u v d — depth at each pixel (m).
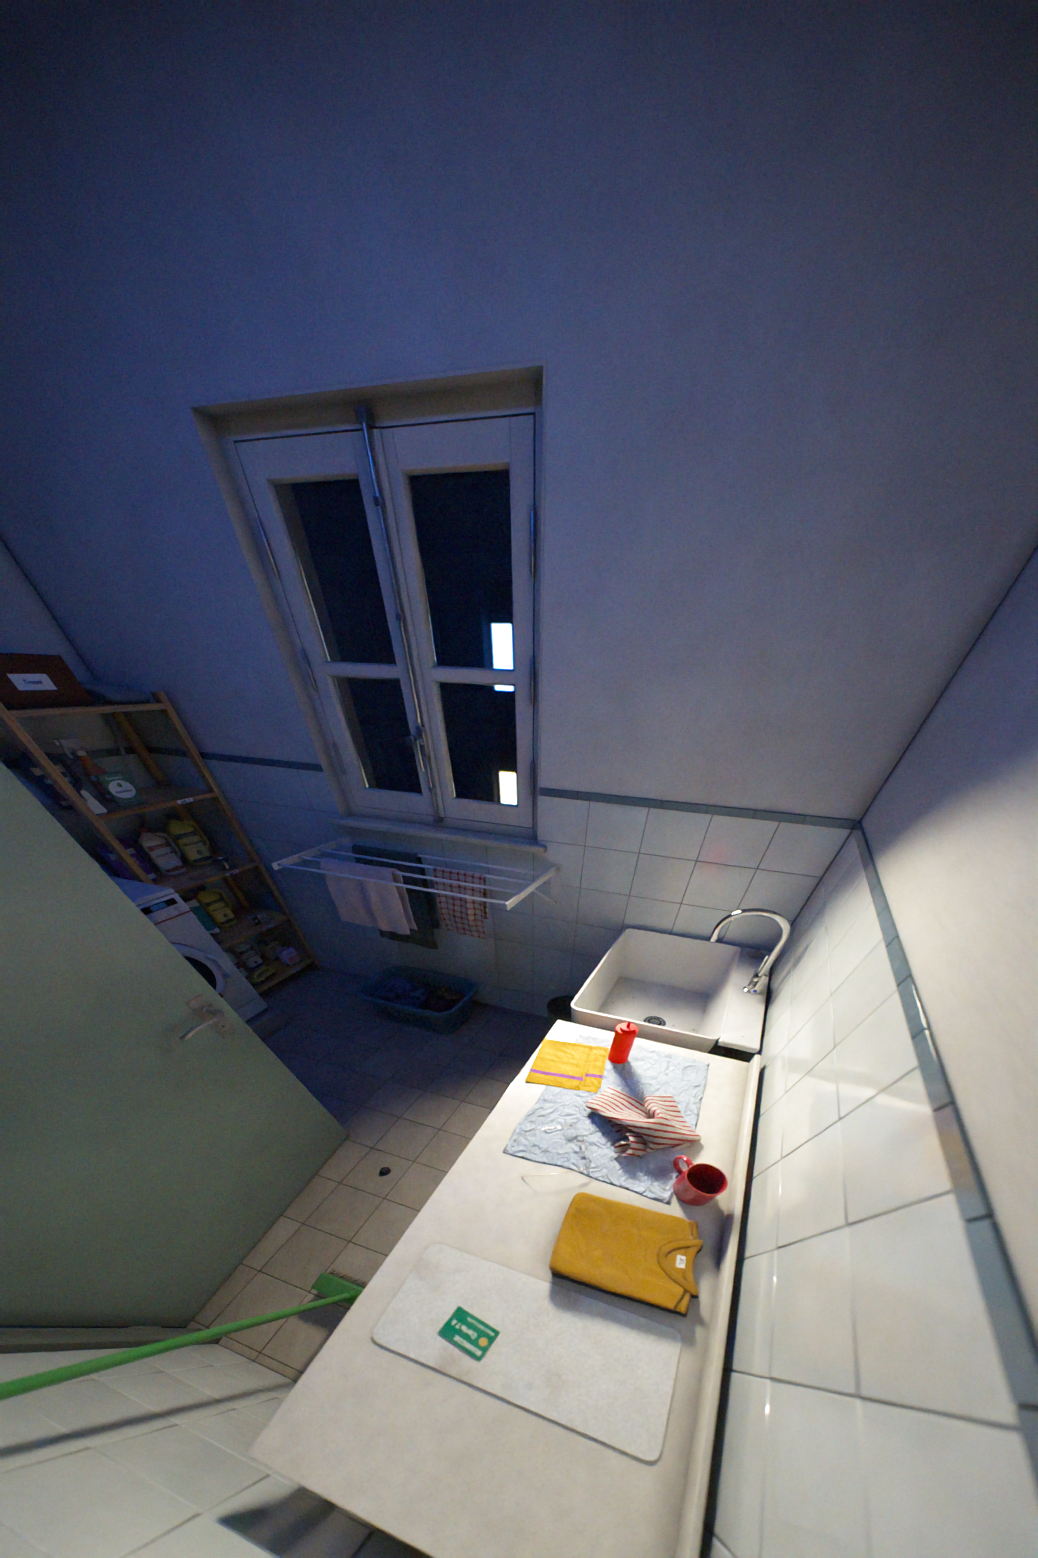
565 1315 0.732
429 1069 2.201
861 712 1.086
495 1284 0.766
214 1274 1.372
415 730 1.517
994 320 0.681
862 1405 0.398
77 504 1.257
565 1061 1.194
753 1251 0.764
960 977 0.519
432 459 1.010
